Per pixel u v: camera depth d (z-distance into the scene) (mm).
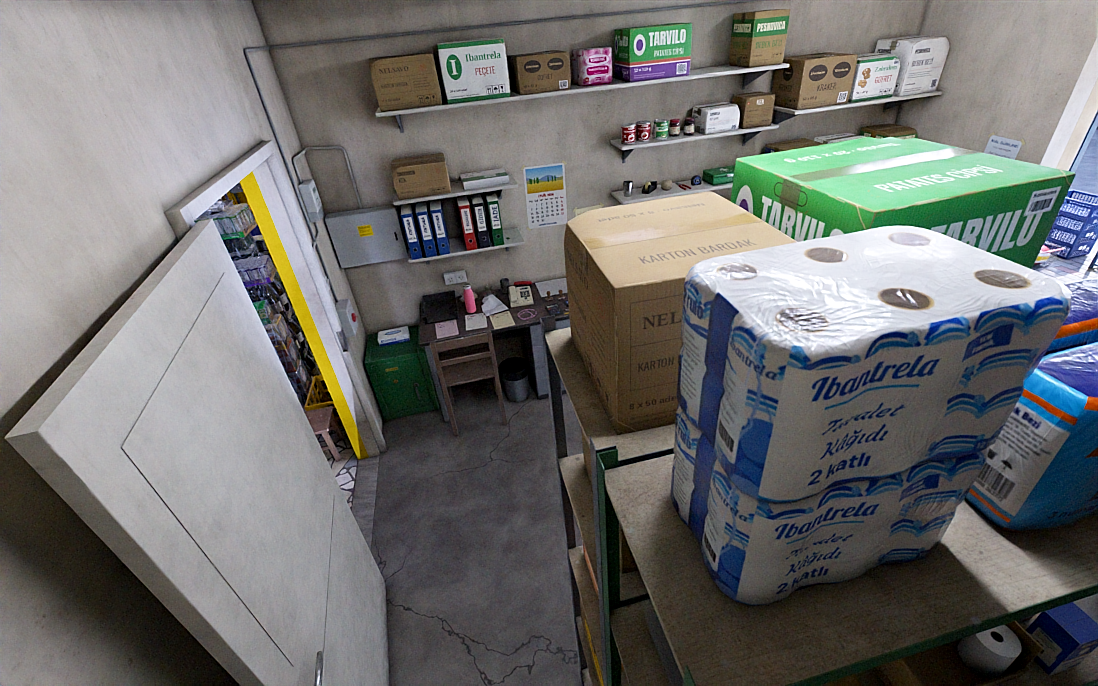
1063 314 445
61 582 927
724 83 3475
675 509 730
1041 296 446
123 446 901
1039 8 2885
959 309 439
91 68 1288
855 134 3759
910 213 750
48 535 919
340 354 3040
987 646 874
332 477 2183
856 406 452
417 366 3640
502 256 3771
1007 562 640
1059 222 5055
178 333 1193
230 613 1119
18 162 1012
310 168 3160
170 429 1058
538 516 2981
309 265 2738
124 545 874
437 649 2391
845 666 557
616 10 3090
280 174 2472
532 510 3021
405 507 3118
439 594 2622
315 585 1671
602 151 3528
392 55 2946
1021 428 612
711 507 597
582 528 1237
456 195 3172
